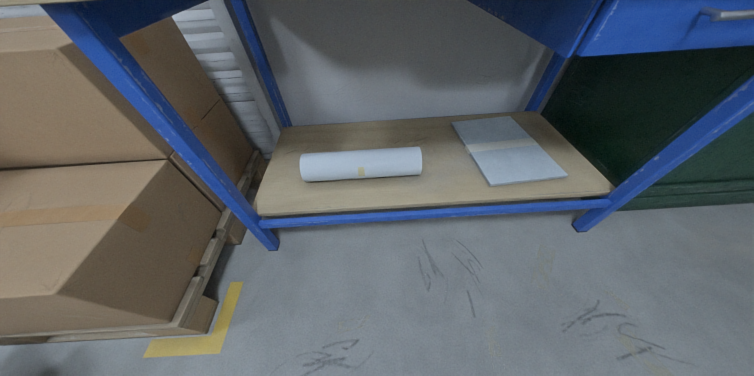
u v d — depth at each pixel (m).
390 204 0.791
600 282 0.790
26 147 0.618
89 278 0.467
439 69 1.059
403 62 1.029
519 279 0.810
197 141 0.536
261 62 0.923
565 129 1.090
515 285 0.797
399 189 0.836
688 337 0.676
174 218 0.675
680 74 0.678
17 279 0.436
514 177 0.827
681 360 0.642
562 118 1.103
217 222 0.858
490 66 1.059
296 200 0.824
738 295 0.743
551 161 0.873
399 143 1.019
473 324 0.724
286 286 0.832
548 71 1.012
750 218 0.926
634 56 0.791
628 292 0.765
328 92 1.122
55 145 0.616
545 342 0.684
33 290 0.420
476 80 1.107
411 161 0.803
